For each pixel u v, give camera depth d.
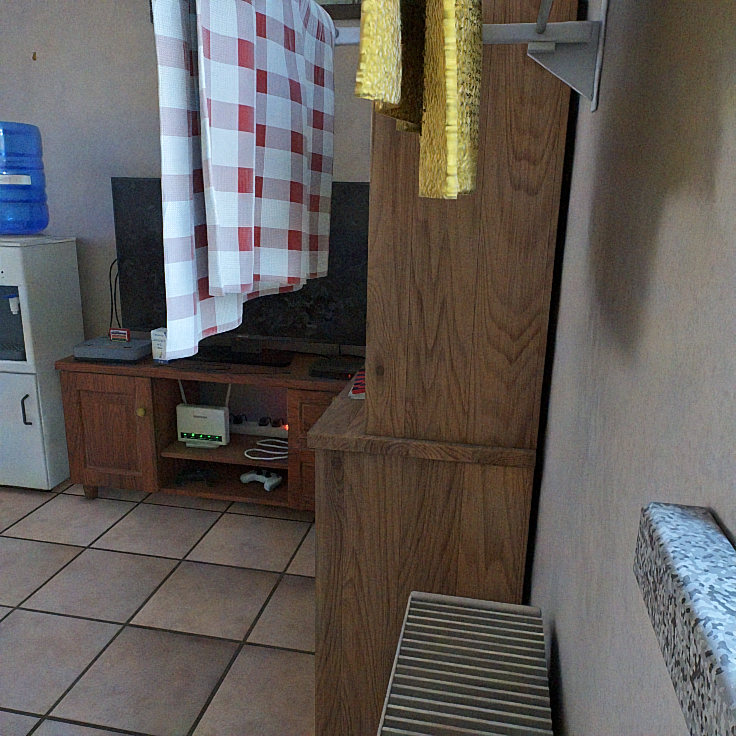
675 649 0.196
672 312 0.321
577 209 0.758
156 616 1.842
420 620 0.671
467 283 0.902
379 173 0.887
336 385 2.149
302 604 1.910
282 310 2.366
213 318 0.468
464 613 0.687
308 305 2.343
